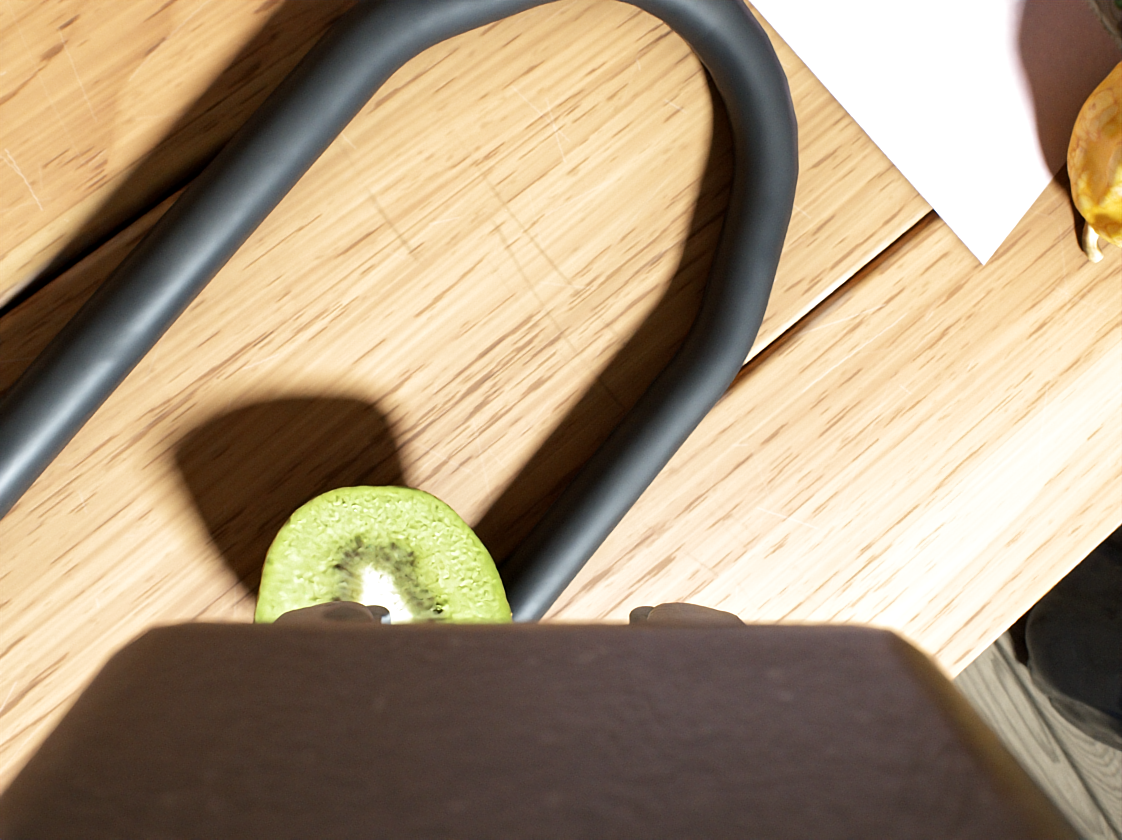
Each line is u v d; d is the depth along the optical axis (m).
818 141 0.282
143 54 0.232
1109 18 0.301
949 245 0.298
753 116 0.261
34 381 0.222
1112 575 1.253
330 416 0.254
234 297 0.244
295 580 0.226
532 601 0.259
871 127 0.284
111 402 0.240
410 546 0.236
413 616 0.230
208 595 0.251
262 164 0.228
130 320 0.224
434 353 0.260
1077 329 0.315
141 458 0.243
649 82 0.266
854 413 0.296
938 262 0.298
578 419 0.273
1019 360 0.310
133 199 0.236
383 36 0.231
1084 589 1.277
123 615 0.246
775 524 0.293
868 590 0.305
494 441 0.267
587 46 0.261
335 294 0.251
